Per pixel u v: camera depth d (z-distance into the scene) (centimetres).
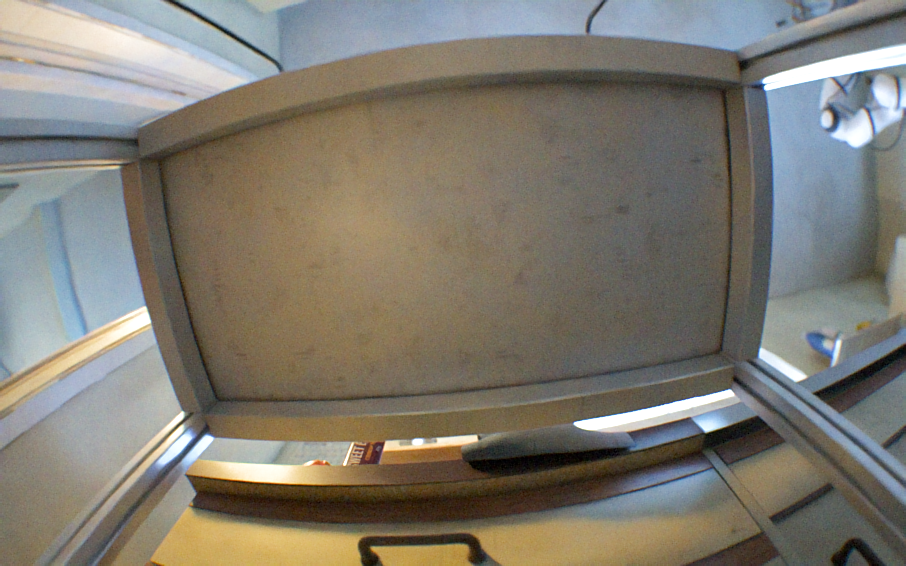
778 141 165.0
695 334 37.9
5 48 28.5
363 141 33.1
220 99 28.2
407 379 39.4
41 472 33.1
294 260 36.1
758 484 29.6
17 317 237.1
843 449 17.7
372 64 27.8
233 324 38.1
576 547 29.8
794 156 166.6
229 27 109.5
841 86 79.6
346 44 158.7
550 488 38.3
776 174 170.5
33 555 23.4
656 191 33.9
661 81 30.1
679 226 34.8
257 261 36.2
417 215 34.9
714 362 36.5
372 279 36.6
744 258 32.7
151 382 71.9
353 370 39.3
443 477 39.3
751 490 29.2
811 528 21.1
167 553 28.8
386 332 38.0
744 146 29.6
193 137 29.3
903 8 6.8
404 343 38.3
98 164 25.2
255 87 28.0
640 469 37.8
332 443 129.1
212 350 39.1
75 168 22.4
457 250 35.8
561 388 37.4
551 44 27.1
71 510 36.9
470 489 39.2
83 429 47.5
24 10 25.2
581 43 27.0
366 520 36.7
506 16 154.6
